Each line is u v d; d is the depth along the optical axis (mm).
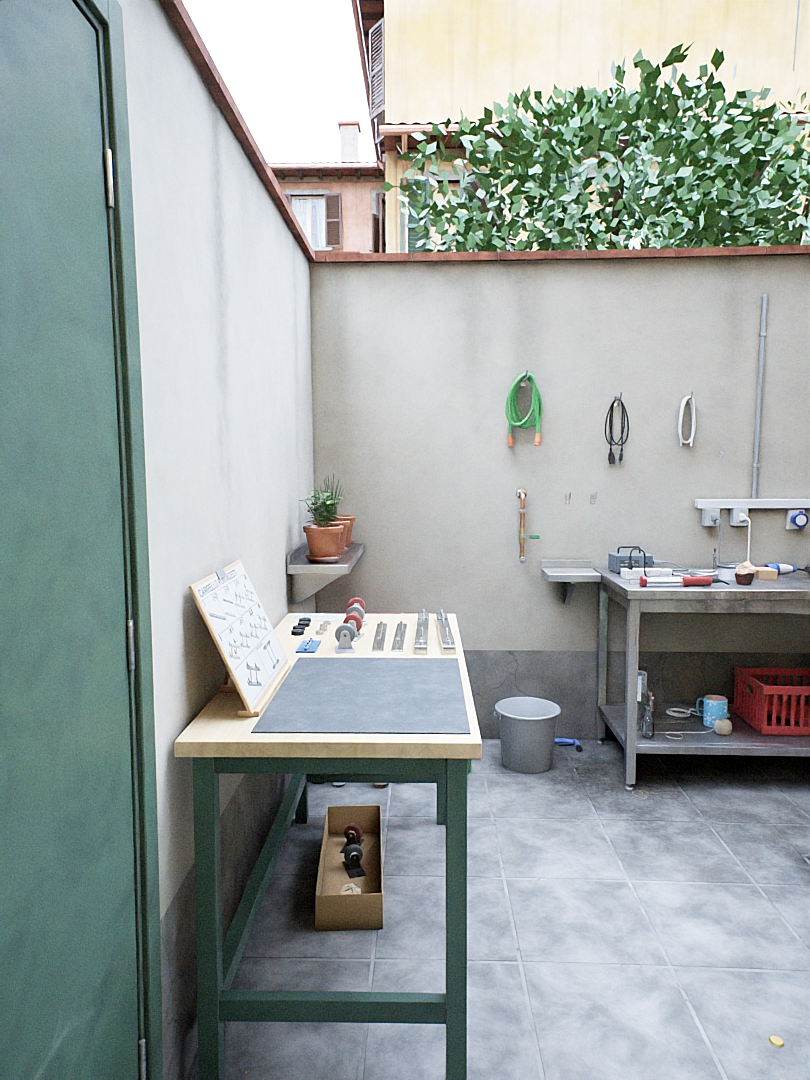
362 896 2193
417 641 2268
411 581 3617
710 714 3294
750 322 3451
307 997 1642
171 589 1571
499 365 3500
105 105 1257
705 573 3374
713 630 3601
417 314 3486
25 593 1003
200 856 1599
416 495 3573
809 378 3469
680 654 3618
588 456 3532
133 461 1328
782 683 3619
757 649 3605
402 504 3579
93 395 1206
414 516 3584
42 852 1054
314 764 1579
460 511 3575
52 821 1081
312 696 1818
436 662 2119
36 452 1031
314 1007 1635
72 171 1145
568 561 3571
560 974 2020
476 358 3499
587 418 3514
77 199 1160
